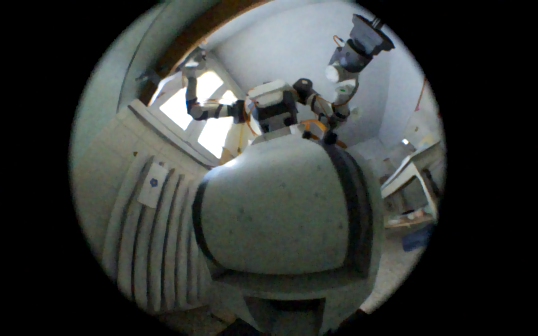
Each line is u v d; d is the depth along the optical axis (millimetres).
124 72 77
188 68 386
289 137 171
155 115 514
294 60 1606
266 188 74
